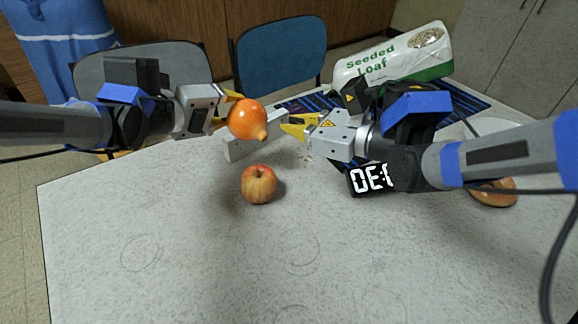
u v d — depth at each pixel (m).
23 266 1.297
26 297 1.204
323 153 0.467
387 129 0.399
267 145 0.753
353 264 0.527
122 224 0.583
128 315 0.464
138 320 0.459
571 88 1.740
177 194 0.637
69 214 0.598
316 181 0.667
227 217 0.596
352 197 0.635
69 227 0.577
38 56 1.270
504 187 0.620
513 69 1.946
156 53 0.985
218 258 0.533
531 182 0.670
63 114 0.282
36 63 1.297
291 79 1.290
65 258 0.531
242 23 2.152
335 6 2.517
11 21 1.197
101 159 1.746
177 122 0.476
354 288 0.497
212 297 0.485
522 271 0.520
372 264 0.527
